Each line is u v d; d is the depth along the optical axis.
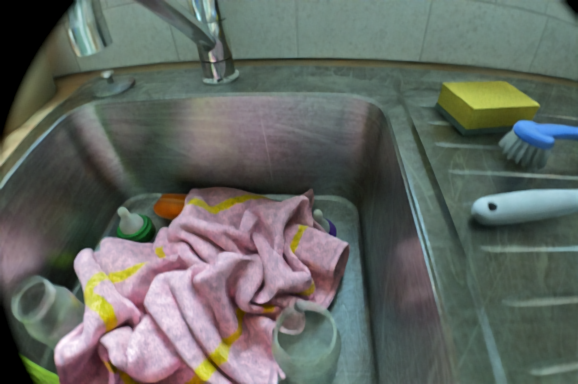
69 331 0.319
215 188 0.449
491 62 0.441
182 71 0.416
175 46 0.431
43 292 0.307
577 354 0.153
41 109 0.366
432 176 0.257
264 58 0.454
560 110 0.370
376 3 0.386
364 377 0.298
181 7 0.242
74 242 0.364
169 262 0.322
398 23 0.406
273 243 0.348
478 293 0.183
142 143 0.410
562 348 0.157
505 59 0.435
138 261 0.350
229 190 0.445
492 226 0.223
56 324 0.320
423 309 0.195
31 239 0.295
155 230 0.428
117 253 0.345
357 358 0.311
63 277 0.342
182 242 0.349
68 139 0.353
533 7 0.367
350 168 0.432
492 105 0.289
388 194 0.298
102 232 0.419
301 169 0.443
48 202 0.322
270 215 0.355
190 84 0.383
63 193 0.347
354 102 0.365
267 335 0.298
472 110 0.286
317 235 0.349
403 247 0.243
